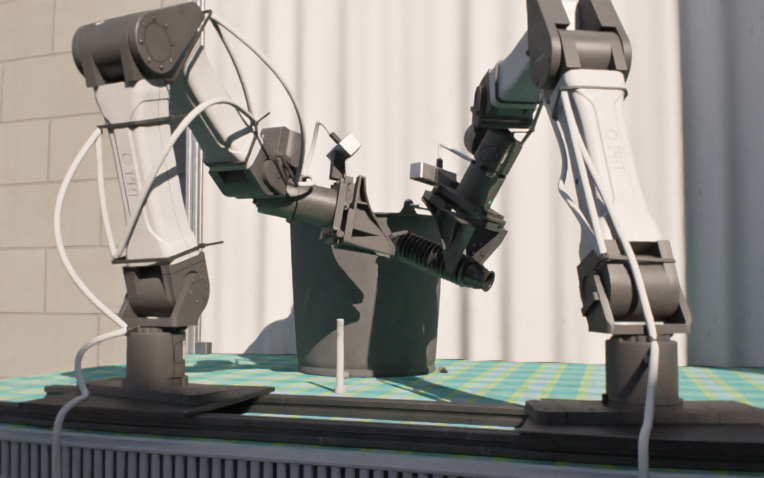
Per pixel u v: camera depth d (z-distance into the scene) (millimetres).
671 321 680
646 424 550
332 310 1213
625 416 630
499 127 1047
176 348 804
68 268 771
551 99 795
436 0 1603
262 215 1701
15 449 719
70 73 2291
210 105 796
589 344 1460
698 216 1437
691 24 1456
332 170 1071
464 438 629
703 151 1436
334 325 1212
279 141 1031
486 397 979
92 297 783
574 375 1248
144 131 777
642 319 676
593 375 1249
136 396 782
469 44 1568
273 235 1687
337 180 1072
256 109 1728
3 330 2315
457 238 1065
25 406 750
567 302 1482
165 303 810
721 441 555
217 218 1738
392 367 1212
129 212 805
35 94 2328
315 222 1057
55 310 2257
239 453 652
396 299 1210
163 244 797
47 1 2337
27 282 2296
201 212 1721
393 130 1622
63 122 2288
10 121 2354
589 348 1460
